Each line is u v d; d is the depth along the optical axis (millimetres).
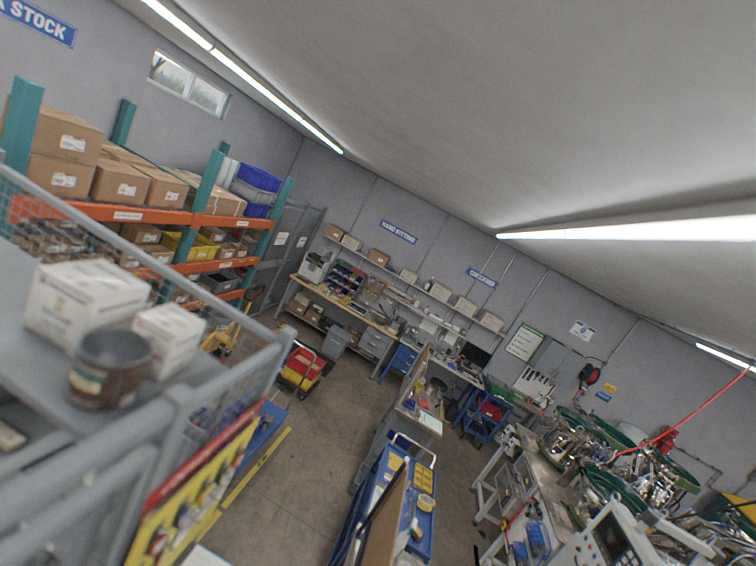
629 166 798
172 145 3470
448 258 5516
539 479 3001
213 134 3887
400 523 2190
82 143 1831
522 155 1115
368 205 5645
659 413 5227
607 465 3107
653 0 384
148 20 2441
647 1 389
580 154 878
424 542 2147
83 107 2572
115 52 2573
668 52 440
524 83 696
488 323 5310
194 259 3139
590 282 4099
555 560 2325
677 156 655
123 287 948
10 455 927
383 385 5467
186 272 3078
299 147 5719
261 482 2870
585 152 851
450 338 5712
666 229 885
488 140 1150
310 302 5900
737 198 681
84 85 2503
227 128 4034
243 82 3081
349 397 4683
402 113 1380
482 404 4958
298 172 5800
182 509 972
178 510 942
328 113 2315
